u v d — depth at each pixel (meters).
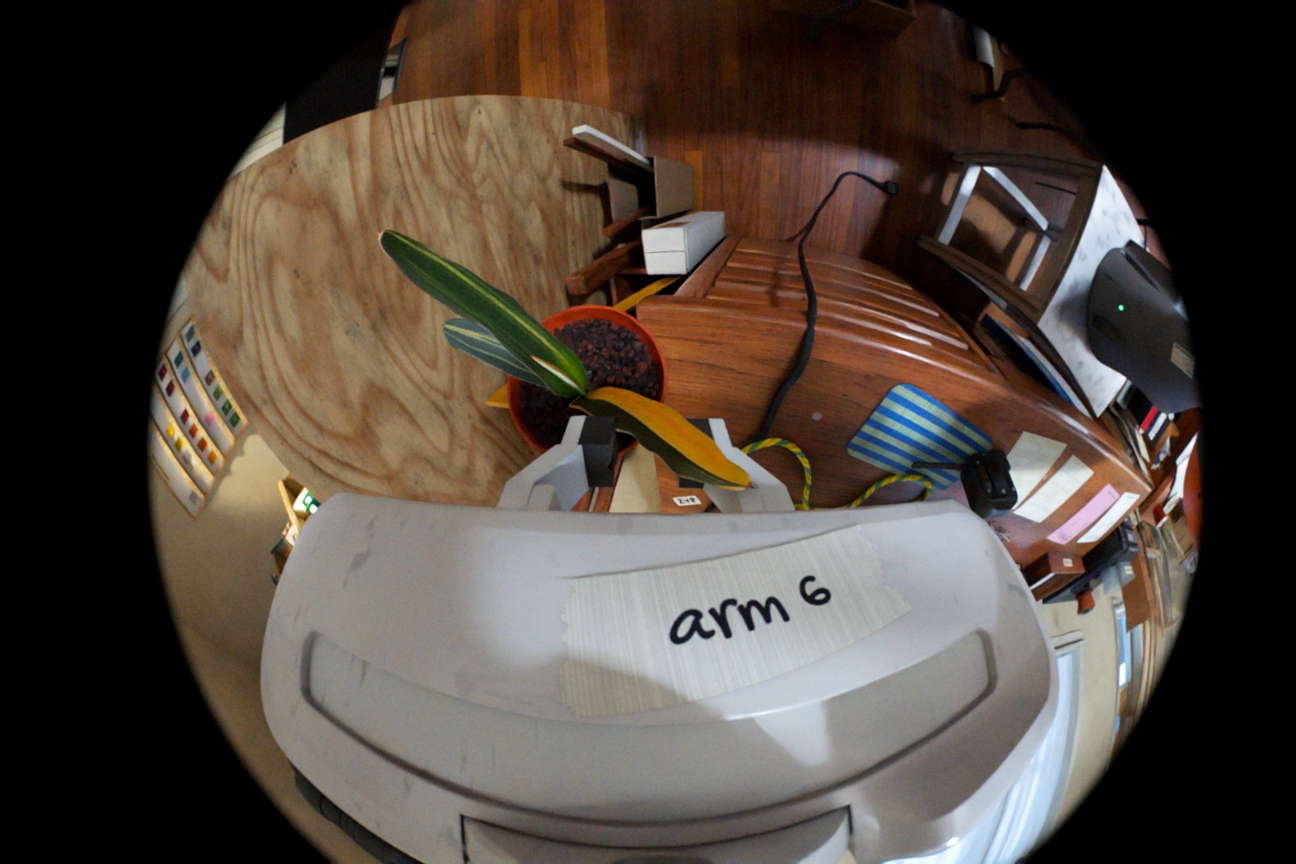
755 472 0.080
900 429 0.312
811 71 0.283
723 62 0.324
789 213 0.678
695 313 0.291
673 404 0.396
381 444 0.315
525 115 0.269
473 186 0.289
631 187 0.555
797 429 0.368
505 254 0.426
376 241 0.196
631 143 0.568
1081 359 0.174
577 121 0.376
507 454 0.605
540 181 0.404
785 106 0.409
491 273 0.417
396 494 0.355
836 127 0.413
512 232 0.415
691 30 0.231
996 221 0.370
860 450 0.357
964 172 0.283
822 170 0.538
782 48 0.239
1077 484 0.212
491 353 0.120
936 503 0.065
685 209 0.666
